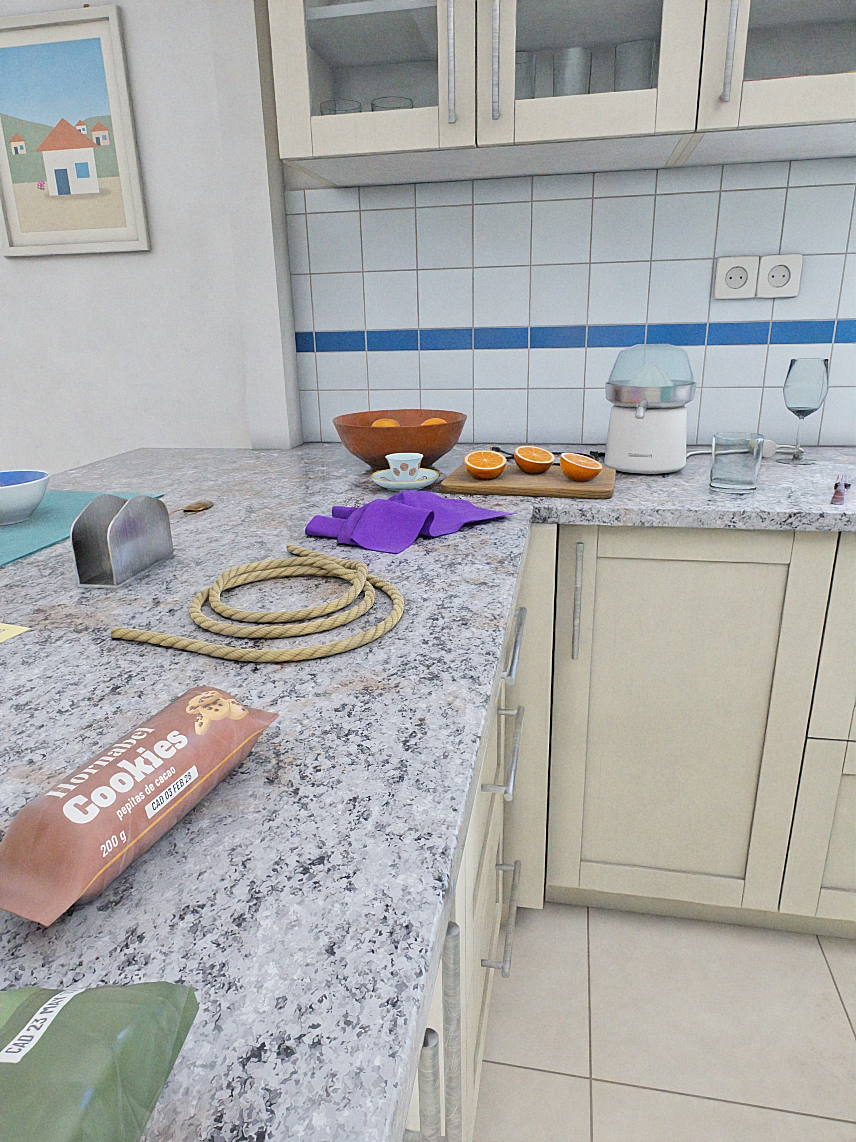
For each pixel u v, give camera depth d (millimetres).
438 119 1315
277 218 1691
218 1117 293
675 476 1406
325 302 1783
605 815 1436
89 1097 241
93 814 388
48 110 1767
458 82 1290
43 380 2002
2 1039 258
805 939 1488
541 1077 1232
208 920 390
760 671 1284
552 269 1663
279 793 493
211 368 1900
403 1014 335
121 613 808
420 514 1037
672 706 1337
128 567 902
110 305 1898
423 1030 354
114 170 1782
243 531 1111
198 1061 316
